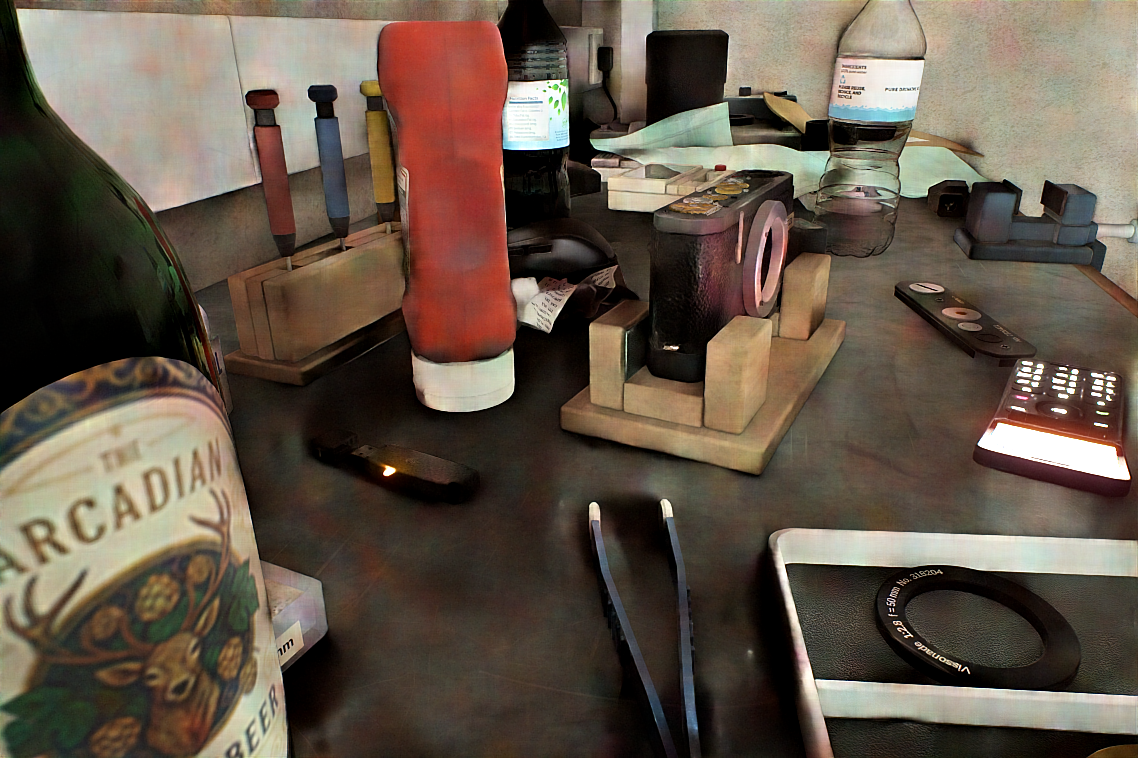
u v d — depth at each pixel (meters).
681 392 0.323
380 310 0.460
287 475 0.318
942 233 0.681
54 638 0.095
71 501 0.092
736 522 0.282
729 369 0.308
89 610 0.096
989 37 1.386
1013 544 0.244
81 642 0.097
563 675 0.216
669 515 0.266
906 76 0.549
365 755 0.193
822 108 1.494
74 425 0.091
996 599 0.232
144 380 0.098
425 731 0.199
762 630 0.231
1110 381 0.370
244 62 0.518
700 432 0.320
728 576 0.254
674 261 0.314
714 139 1.017
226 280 0.580
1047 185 0.609
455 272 0.326
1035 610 0.223
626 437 0.334
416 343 0.347
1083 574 0.244
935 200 0.734
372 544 0.273
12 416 0.086
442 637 0.230
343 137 0.643
